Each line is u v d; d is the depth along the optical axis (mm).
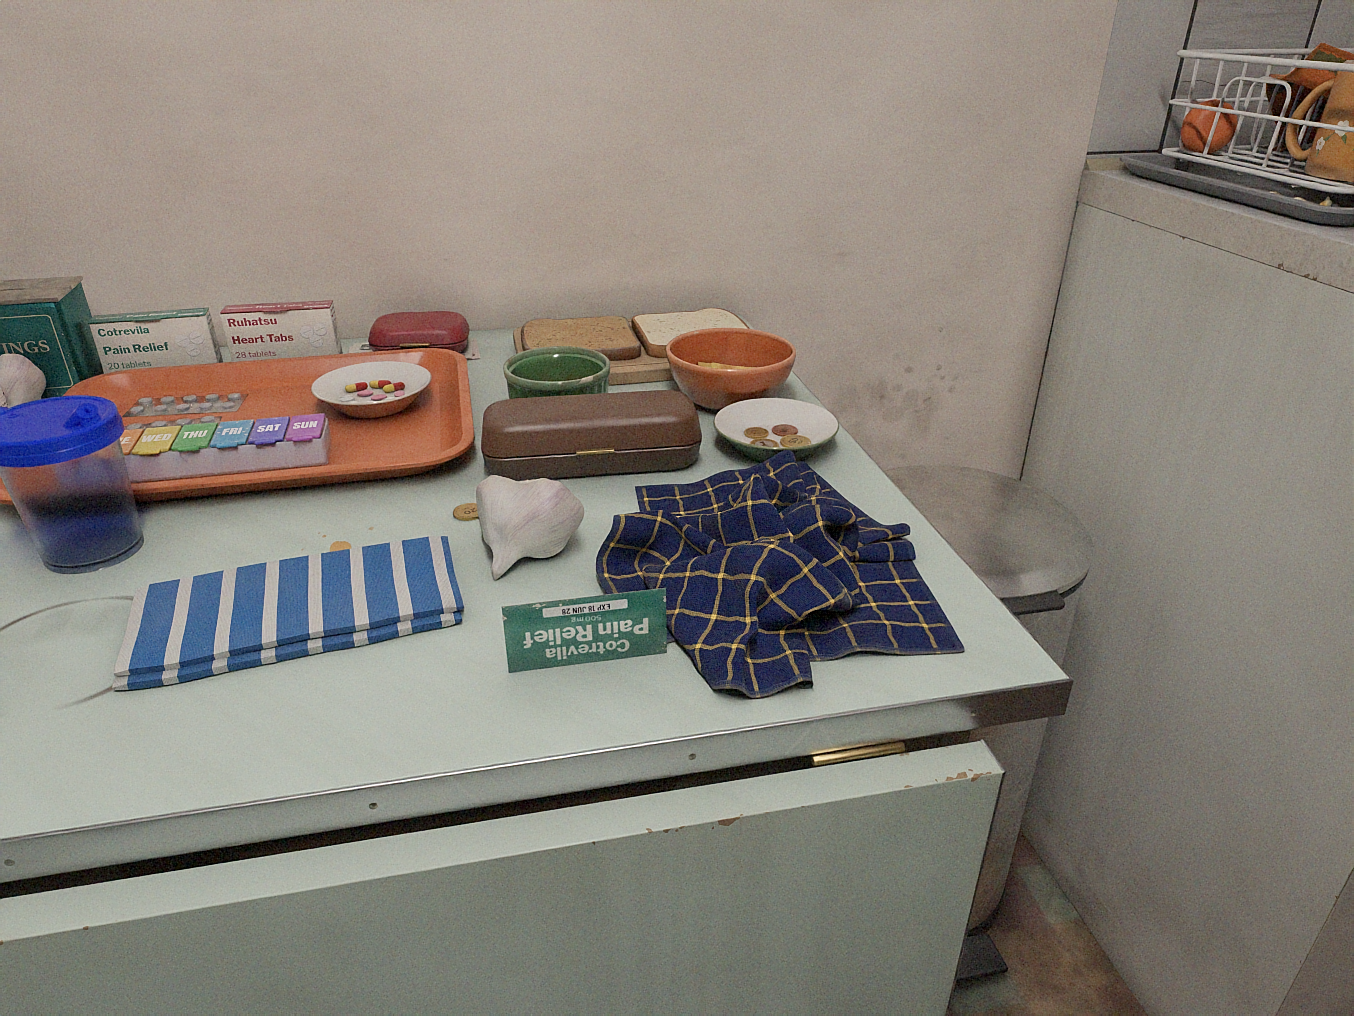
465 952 450
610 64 900
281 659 500
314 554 575
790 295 1055
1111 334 1038
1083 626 1145
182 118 846
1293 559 829
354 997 448
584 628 491
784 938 499
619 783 457
